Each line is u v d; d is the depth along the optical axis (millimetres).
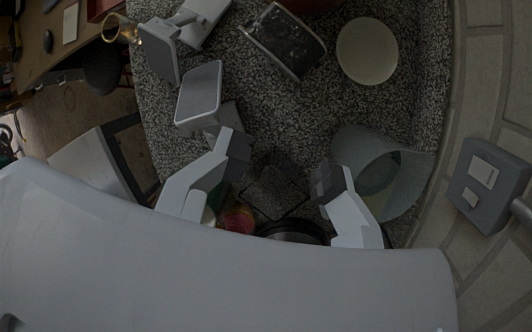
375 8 211
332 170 85
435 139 220
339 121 292
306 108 288
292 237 340
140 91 289
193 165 59
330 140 306
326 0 167
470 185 142
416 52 230
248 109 295
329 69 260
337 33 236
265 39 147
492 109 128
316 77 267
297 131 304
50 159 348
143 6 223
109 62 615
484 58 124
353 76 246
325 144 310
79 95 1191
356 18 205
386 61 238
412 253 60
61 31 348
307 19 231
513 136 101
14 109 1042
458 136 194
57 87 1155
